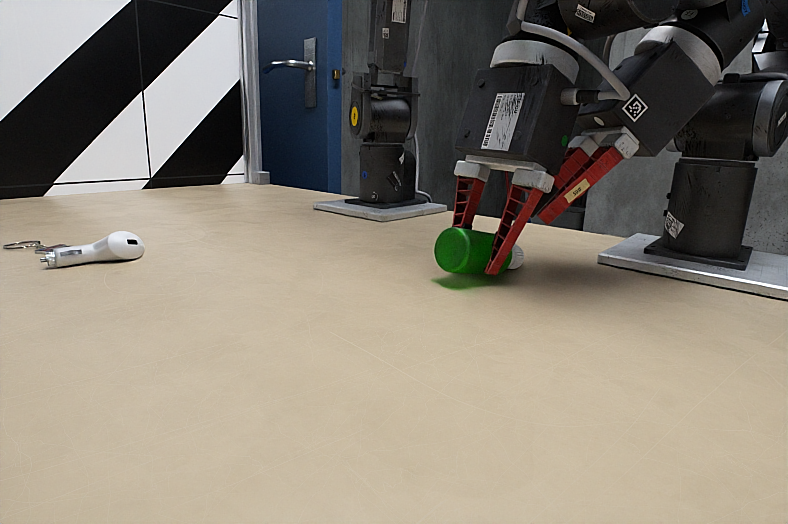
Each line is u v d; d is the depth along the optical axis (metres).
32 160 0.706
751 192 0.370
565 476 0.144
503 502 0.133
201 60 0.880
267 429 0.163
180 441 0.154
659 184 1.752
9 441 0.149
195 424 0.164
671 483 0.141
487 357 0.224
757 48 0.507
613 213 1.887
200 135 0.910
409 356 0.223
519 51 0.310
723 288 0.345
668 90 0.307
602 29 0.285
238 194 0.806
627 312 0.289
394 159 0.625
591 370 0.213
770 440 0.162
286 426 0.165
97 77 0.752
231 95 0.943
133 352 0.216
